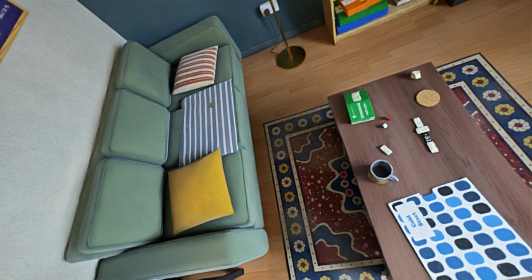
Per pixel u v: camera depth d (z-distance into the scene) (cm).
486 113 126.7
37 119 110.1
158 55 175.9
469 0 157.8
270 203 152.3
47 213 103.0
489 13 149.3
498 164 83.2
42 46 123.0
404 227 85.1
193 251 95.6
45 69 120.4
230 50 169.8
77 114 127.6
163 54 175.5
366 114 104.7
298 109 173.9
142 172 123.9
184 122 151.5
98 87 145.2
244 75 210.8
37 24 124.7
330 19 168.0
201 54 159.1
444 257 78.0
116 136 119.4
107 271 108.0
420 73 106.9
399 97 106.0
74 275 105.7
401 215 86.9
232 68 160.7
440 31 156.4
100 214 100.1
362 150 102.7
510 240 74.5
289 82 187.7
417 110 100.7
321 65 182.5
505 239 75.0
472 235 77.8
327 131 157.3
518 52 134.1
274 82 193.7
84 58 142.7
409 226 84.7
